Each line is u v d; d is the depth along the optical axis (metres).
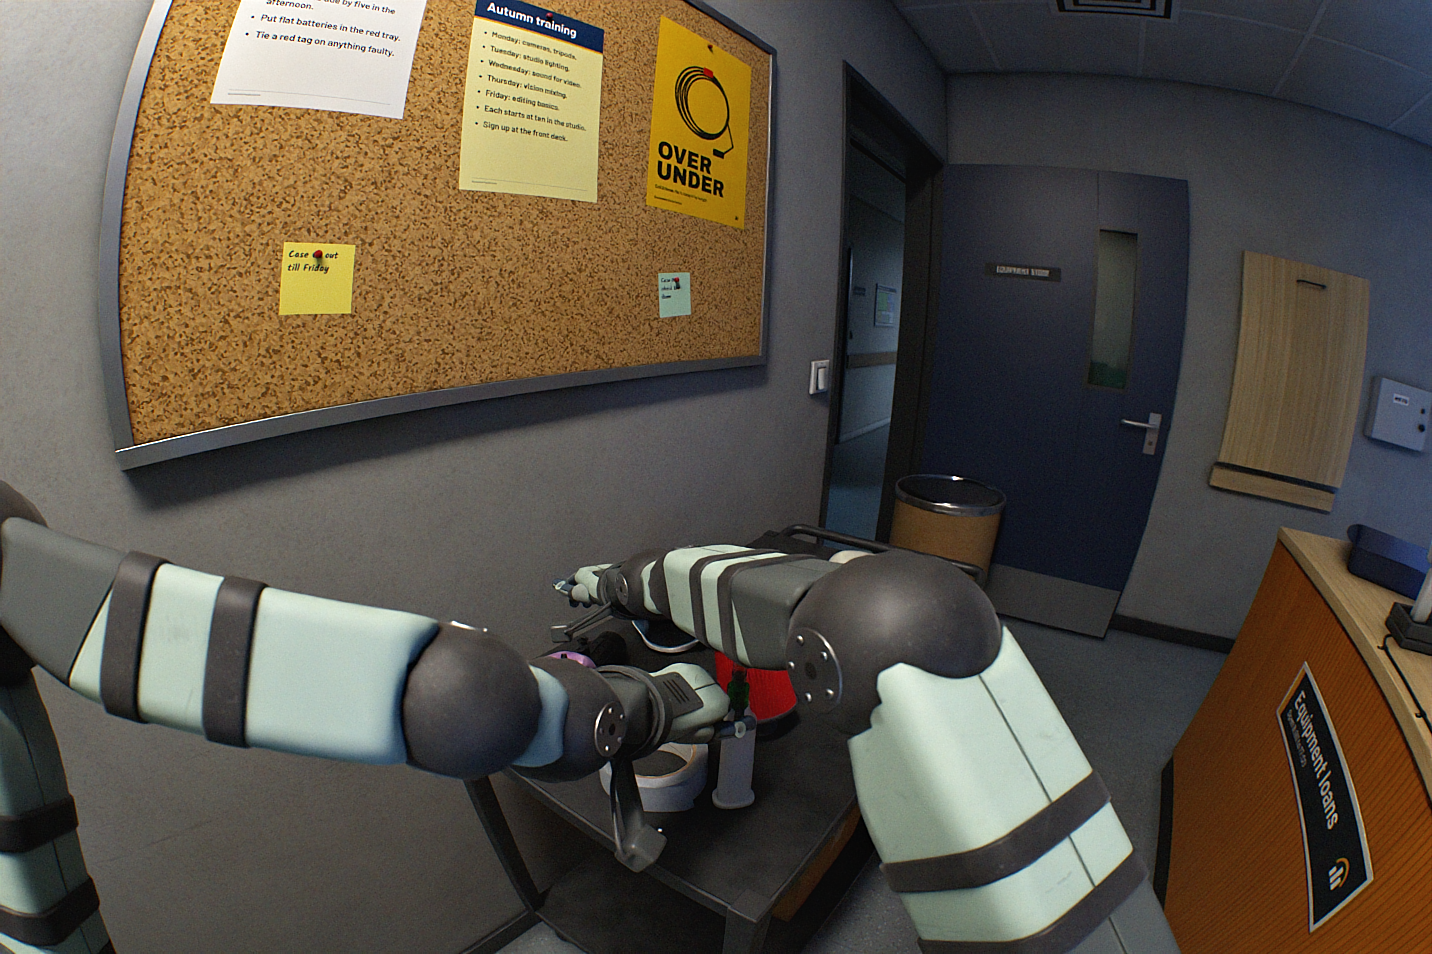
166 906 0.280
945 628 0.189
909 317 2.244
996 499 1.952
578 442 0.791
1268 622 0.899
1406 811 0.205
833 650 0.198
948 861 0.145
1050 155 1.782
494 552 0.705
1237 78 1.108
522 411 0.699
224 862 0.375
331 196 0.415
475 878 0.738
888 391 6.421
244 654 0.132
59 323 0.235
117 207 0.242
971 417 2.155
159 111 0.237
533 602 0.778
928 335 2.219
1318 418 1.354
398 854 0.607
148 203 0.268
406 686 0.165
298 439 0.466
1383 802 0.260
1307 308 1.292
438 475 0.616
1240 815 0.636
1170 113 1.420
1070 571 2.043
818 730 0.598
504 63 0.506
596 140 0.655
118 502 0.314
